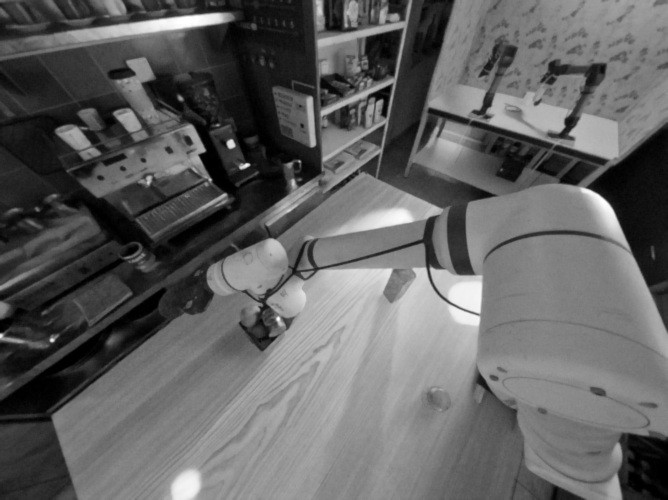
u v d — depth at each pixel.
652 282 1.242
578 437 0.269
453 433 0.687
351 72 1.628
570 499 0.966
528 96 2.045
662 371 0.135
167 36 0.916
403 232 0.400
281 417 0.710
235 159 1.182
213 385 0.763
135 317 1.009
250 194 1.169
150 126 0.726
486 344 0.207
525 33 1.936
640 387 0.132
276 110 1.215
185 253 0.927
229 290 0.530
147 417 0.705
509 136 1.788
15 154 0.760
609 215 0.227
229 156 1.147
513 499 1.084
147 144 0.737
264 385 0.764
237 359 0.815
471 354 0.830
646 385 0.131
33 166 0.803
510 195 0.297
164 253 0.926
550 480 0.490
